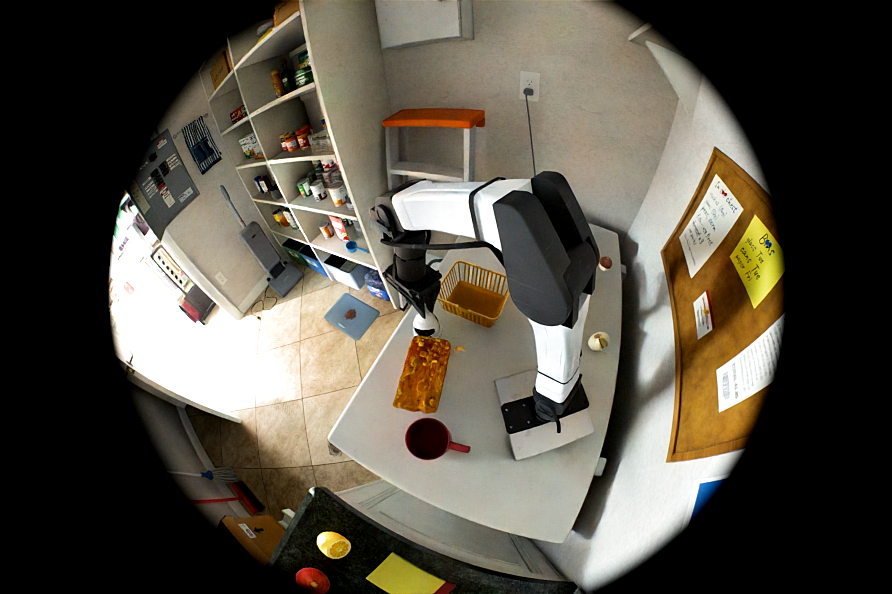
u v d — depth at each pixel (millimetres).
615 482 330
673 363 344
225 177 1178
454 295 671
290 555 201
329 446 1100
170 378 833
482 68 621
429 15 415
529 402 460
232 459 933
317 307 1727
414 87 776
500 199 171
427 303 520
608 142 633
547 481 365
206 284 1287
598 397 464
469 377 530
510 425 433
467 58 604
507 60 562
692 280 340
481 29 487
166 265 1401
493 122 791
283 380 1352
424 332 562
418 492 373
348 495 397
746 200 162
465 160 810
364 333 1569
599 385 482
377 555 240
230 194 1281
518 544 417
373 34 563
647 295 566
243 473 889
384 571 212
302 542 233
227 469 823
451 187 245
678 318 367
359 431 457
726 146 194
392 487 614
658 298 494
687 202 391
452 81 705
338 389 1327
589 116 598
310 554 216
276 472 948
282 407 1232
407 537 314
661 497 179
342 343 1528
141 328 1638
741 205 179
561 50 451
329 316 1665
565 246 203
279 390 1305
